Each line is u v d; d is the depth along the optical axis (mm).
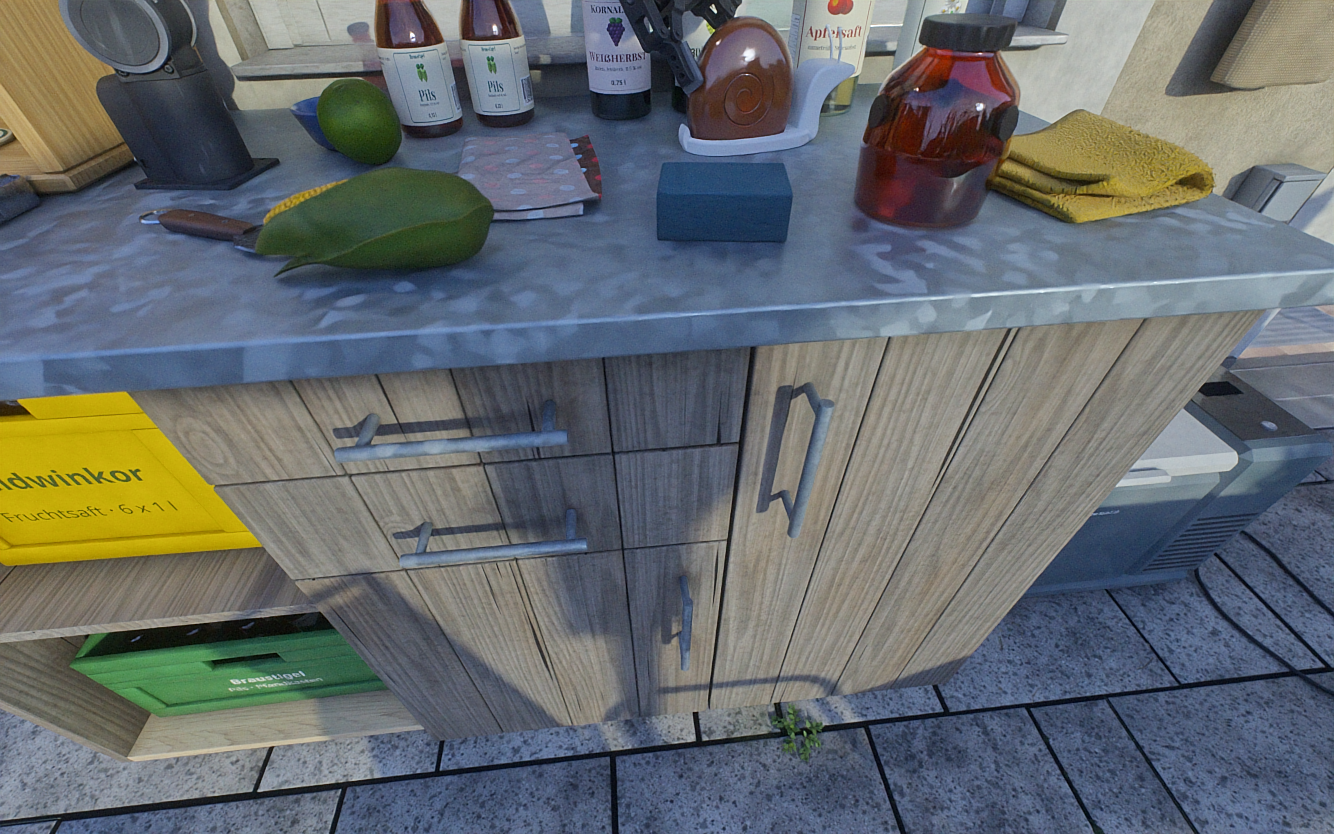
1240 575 1133
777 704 982
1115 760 888
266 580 629
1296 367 1629
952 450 485
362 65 680
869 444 468
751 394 417
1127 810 839
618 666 718
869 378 417
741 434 459
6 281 371
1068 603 1091
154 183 498
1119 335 412
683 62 491
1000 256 373
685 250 388
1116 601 1097
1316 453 840
